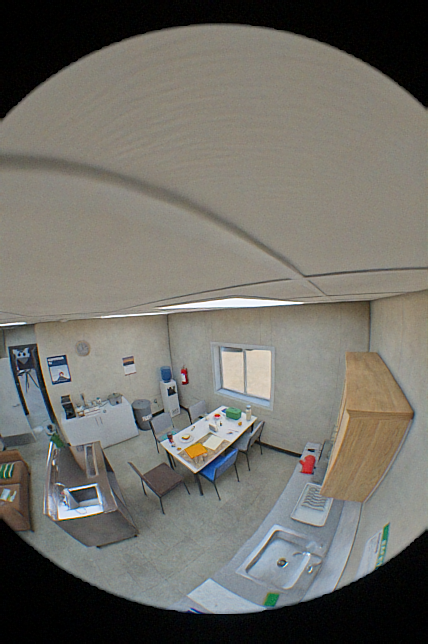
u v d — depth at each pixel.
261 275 0.266
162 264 0.173
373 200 0.051
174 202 0.067
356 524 0.255
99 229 0.078
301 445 2.126
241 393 3.093
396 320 0.702
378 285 0.345
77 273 0.148
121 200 0.055
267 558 0.365
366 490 0.376
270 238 0.121
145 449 2.519
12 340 2.336
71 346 2.453
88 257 0.115
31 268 0.094
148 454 2.391
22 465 0.752
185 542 0.778
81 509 0.535
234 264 0.196
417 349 0.413
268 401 2.704
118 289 0.285
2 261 0.058
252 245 0.128
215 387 3.319
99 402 2.673
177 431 2.634
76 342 2.540
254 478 1.858
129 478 1.720
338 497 0.474
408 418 0.339
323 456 1.102
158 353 4.037
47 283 0.151
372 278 0.257
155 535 0.814
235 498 1.506
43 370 1.948
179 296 0.505
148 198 0.059
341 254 0.145
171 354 4.300
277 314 2.388
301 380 2.179
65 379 2.279
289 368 2.300
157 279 0.245
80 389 2.495
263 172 0.051
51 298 0.252
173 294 0.449
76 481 0.835
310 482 1.003
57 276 0.138
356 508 0.386
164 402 3.874
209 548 0.712
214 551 0.669
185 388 4.028
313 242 0.123
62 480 0.753
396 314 0.700
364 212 0.064
